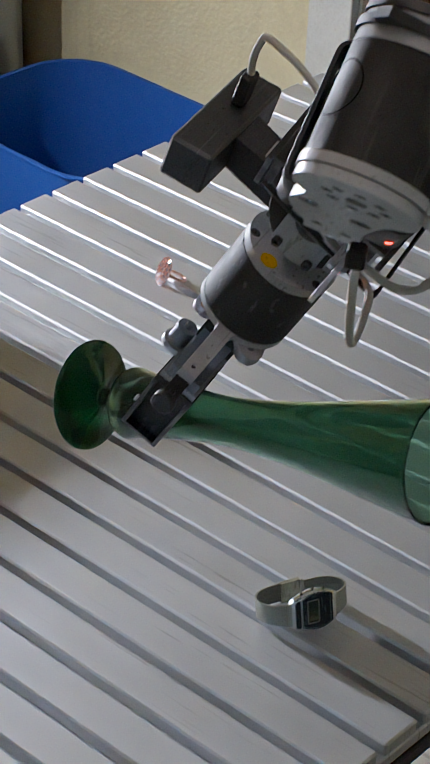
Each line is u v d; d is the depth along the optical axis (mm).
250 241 1045
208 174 1006
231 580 1445
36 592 1425
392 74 791
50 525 1493
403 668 1370
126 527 1495
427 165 796
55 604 1415
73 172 3024
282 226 1022
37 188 2663
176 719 1318
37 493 1527
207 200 1951
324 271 1062
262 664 1368
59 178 2623
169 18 2844
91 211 1926
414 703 1340
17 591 1426
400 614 1420
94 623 1410
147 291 1796
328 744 1303
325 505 1528
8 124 2916
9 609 1408
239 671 1361
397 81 790
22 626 1396
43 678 1348
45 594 1440
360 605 1426
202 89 2852
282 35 2698
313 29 2629
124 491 1546
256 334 1071
